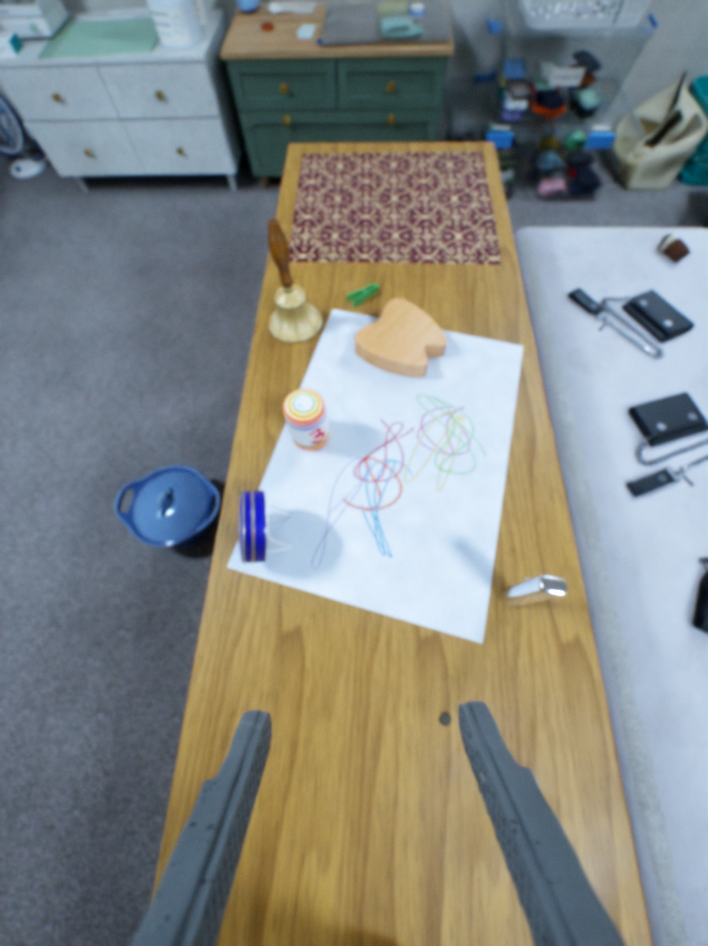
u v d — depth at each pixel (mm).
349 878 333
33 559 1204
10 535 1237
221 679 398
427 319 554
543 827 105
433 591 429
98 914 866
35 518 1259
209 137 1701
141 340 1560
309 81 1540
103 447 1362
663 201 1842
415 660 401
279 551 451
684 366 738
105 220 1883
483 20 1667
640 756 495
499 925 318
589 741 369
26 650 1096
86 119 1653
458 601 424
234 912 325
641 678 527
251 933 320
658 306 776
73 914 866
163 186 1985
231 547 454
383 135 1700
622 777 498
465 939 315
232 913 325
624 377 731
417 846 340
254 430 519
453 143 785
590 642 404
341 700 388
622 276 840
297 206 711
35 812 944
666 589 574
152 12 1408
